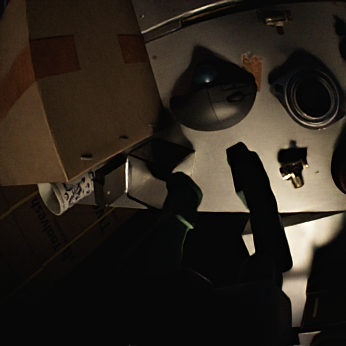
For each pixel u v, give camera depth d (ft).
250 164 0.491
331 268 1.568
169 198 0.604
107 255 3.506
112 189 1.375
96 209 3.332
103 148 0.838
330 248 1.606
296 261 1.853
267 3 0.685
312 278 1.756
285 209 1.058
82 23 0.703
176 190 0.596
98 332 7.416
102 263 3.505
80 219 3.073
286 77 0.760
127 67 0.936
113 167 1.342
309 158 0.890
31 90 0.613
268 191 0.419
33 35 0.532
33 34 0.531
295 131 0.877
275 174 1.013
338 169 0.779
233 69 0.895
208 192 1.256
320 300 1.449
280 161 0.973
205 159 1.175
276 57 0.773
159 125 1.128
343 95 0.654
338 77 0.660
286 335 0.247
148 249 4.969
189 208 0.576
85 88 0.755
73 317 6.613
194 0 0.801
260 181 0.444
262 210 0.398
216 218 4.529
